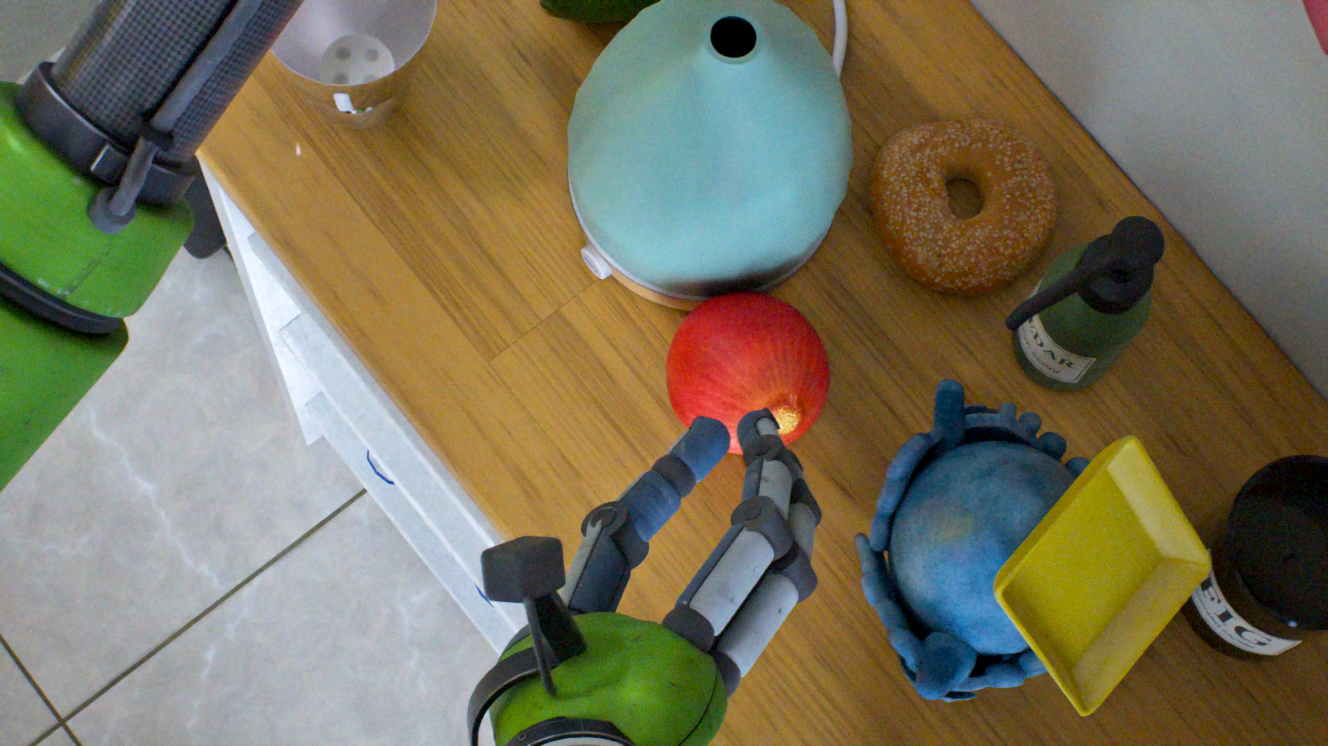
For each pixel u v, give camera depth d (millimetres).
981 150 1050
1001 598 855
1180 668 1007
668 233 954
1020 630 864
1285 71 903
